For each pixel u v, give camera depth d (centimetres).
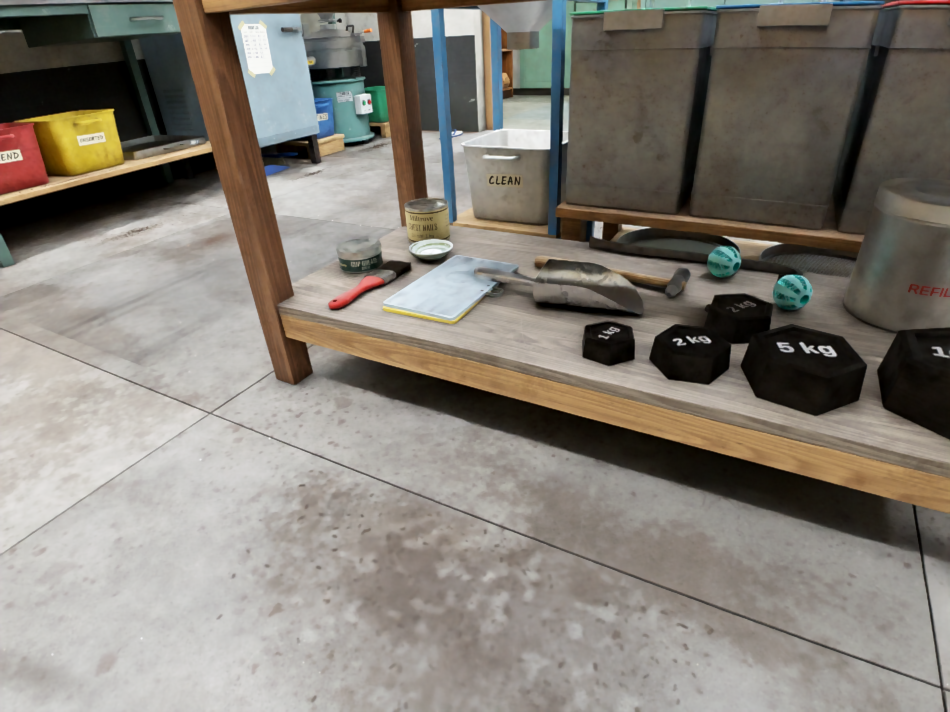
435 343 85.8
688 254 108.1
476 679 58.0
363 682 58.3
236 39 239.6
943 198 73.0
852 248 104.3
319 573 70.8
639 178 120.7
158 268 173.3
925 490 59.7
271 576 70.6
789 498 77.7
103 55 249.6
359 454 90.8
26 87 225.9
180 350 125.0
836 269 134.6
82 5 186.1
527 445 90.8
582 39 112.1
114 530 78.4
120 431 99.3
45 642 63.3
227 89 81.9
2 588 70.1
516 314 92.4
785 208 109.8
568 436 92.2
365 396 105.4
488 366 82.8
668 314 89.8
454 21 343.9
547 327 87.9
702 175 114.5
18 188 188.4
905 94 91.8
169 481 87.1
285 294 101.9
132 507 82.3
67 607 67.4
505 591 67.2
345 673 59.2
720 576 67.4
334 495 82.9
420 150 129.3
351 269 111.3
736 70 102.3
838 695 54.2
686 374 72.2
